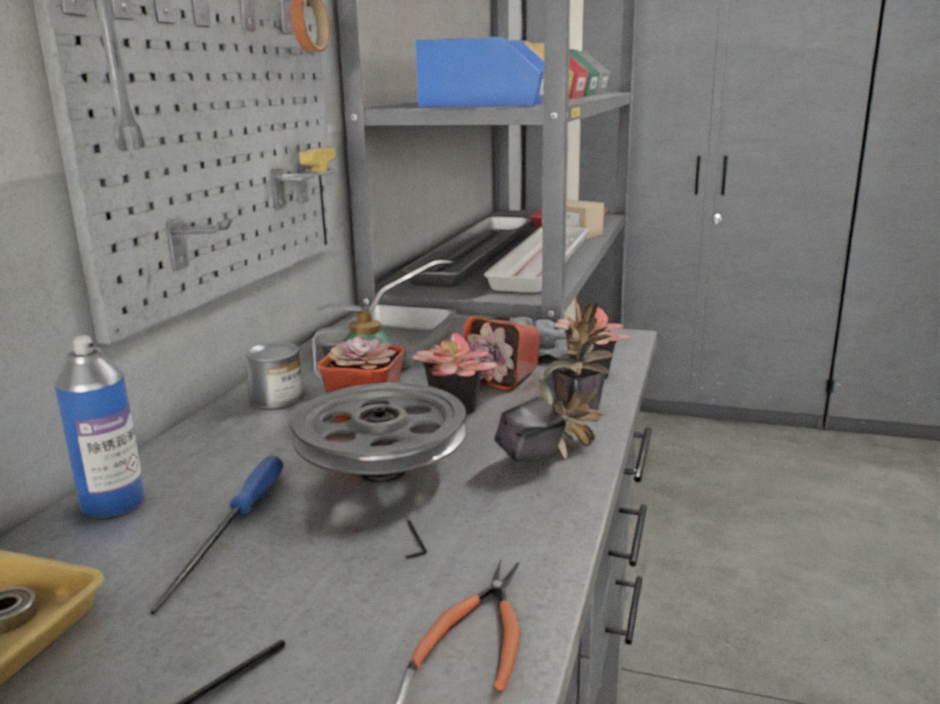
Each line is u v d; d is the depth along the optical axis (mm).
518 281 1570
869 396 2876
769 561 2192
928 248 2663
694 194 2829
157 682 612
